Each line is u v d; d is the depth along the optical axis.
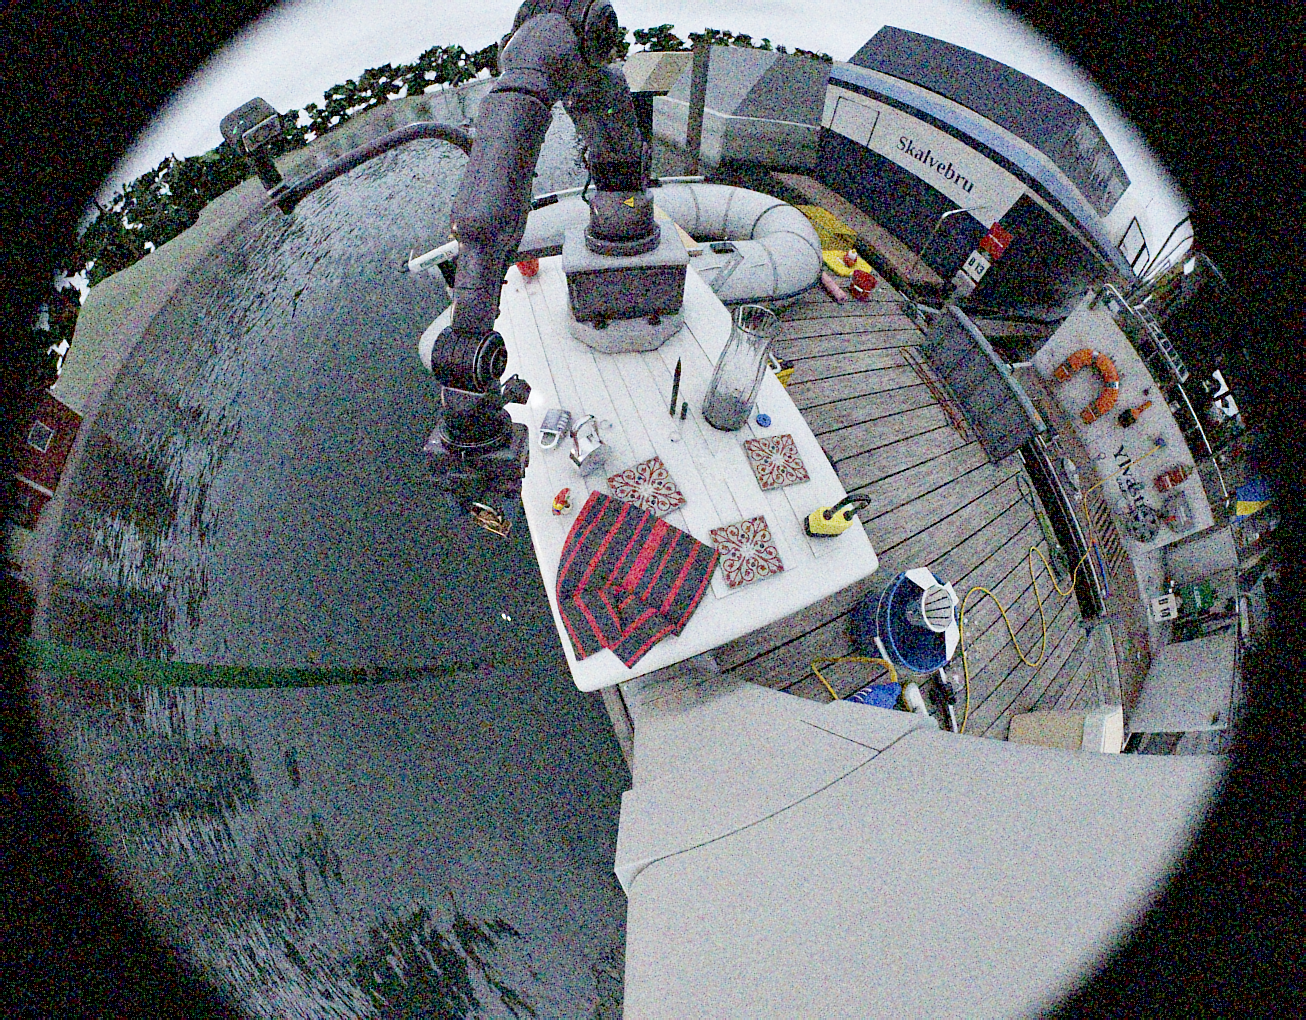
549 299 0.678
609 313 0.573
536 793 1.212
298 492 1.647
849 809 0.123
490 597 1.477
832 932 0.058
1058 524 1.612
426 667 1.368
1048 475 1.281
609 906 1.030
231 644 1.314
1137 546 0.974
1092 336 0.966
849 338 1.422
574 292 0.508
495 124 0.124
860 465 1.189
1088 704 0.804
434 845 1.089
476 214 0.161
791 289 1.235
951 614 0.759
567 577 0.477
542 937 0.949
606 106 0.191
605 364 0.614
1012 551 1.081
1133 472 0.942
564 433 0.556
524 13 0.071
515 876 1.067
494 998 0.750
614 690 0.954
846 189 2.127
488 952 0.885
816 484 0.540
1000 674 0.918
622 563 0.485
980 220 1.218
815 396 1.288
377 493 1.637
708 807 0.185
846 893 0.073
